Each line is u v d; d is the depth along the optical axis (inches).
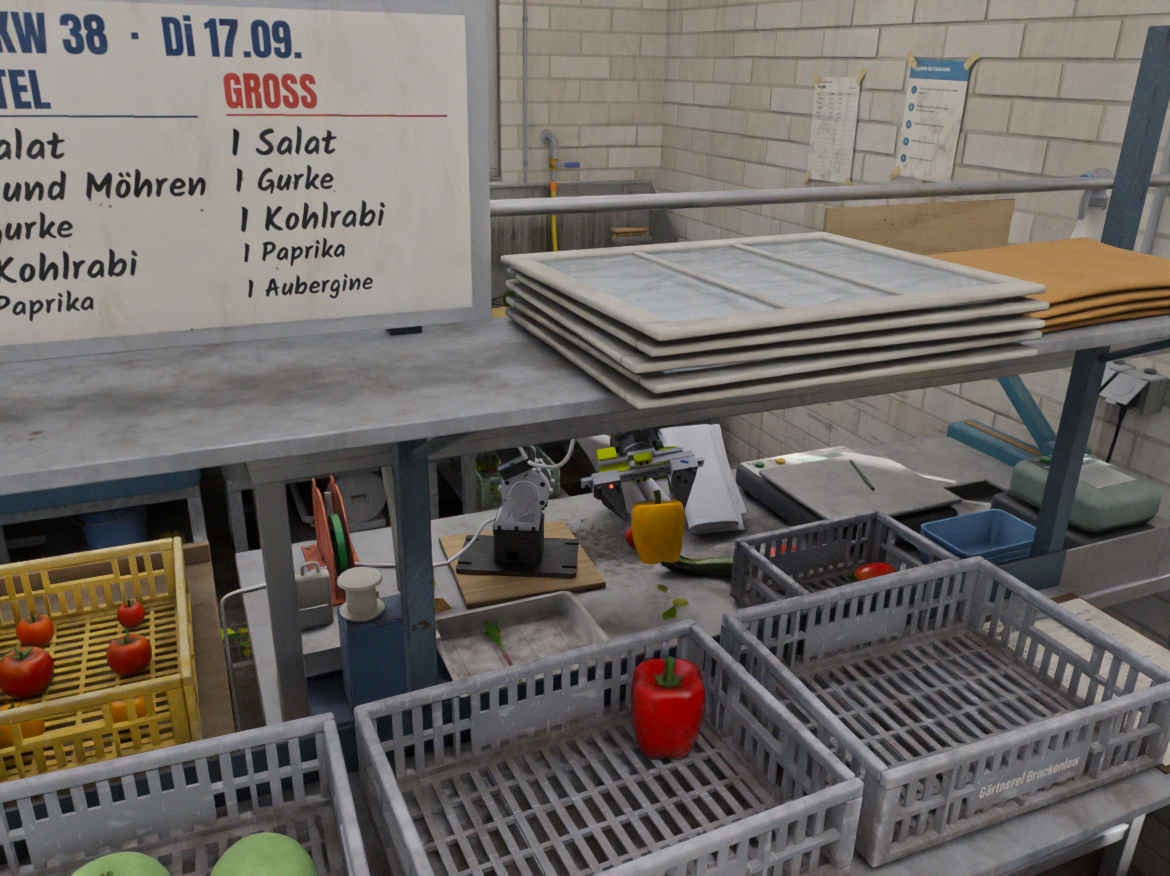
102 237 28.94
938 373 51.24
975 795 36.77
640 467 59.12
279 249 31.15
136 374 29.60
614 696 42.40
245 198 30.19
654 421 44.92
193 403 27.24
